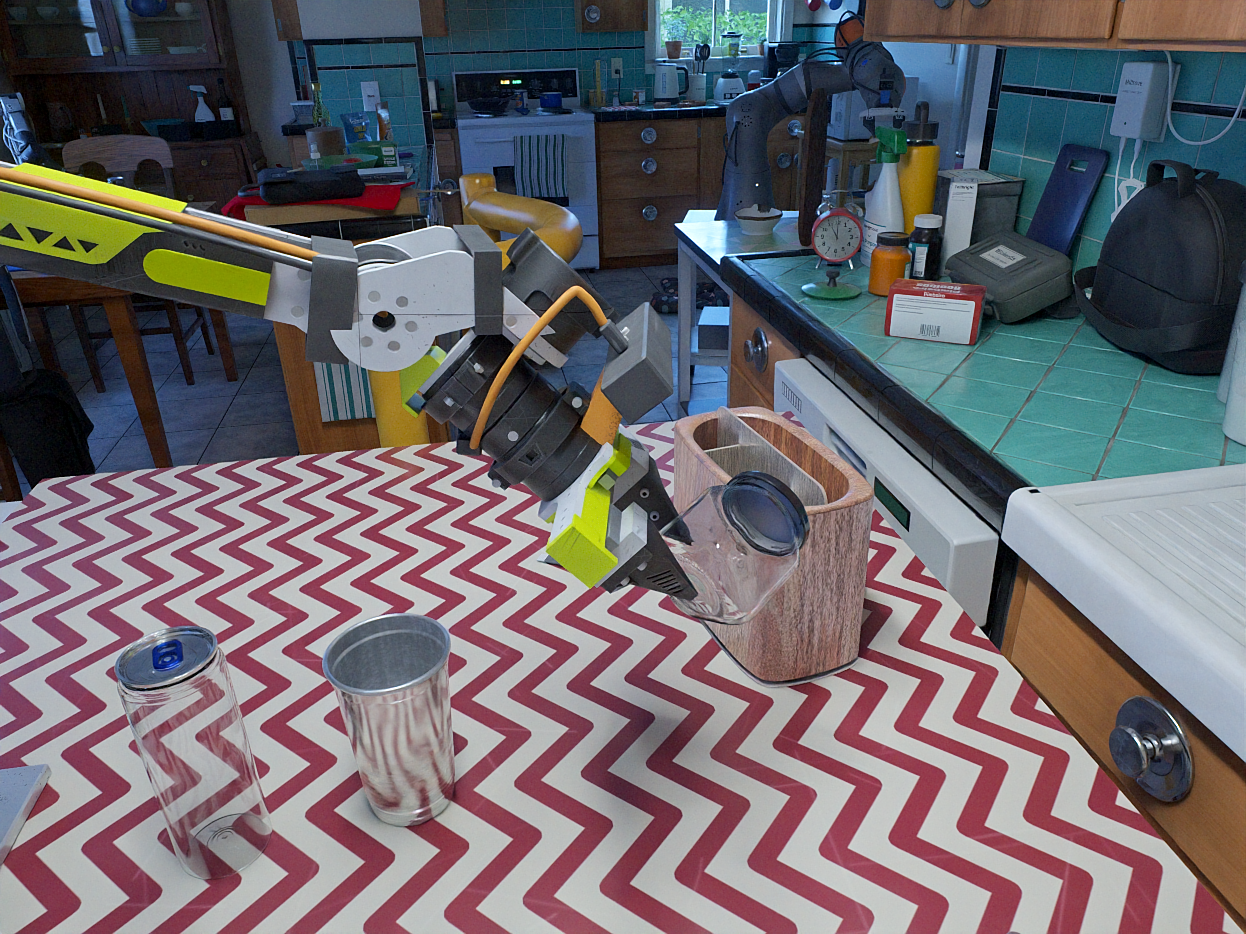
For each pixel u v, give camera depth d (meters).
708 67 5.601
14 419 2.373
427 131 3.789
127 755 0.662
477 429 0.498
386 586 0.855
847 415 1.276
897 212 1.713
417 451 1.127
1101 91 1.524
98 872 0.570
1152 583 0.764
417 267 0.453
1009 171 1.801
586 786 0.625
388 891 0.553
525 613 0.811
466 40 5.290
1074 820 0.589
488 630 0.789
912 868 0.559
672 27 5.467
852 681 0.717
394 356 0.469
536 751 0.656
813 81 3.026
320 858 0.576
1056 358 1.299
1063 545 0.845
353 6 3.551
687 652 0.755
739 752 0.650
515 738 0.669
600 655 0.754
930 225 1.625
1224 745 0.702
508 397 0.502
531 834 0.589
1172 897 0.536
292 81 5.225
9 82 4.881
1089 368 1.255
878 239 1.573
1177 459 0.995
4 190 0.379
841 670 0.726
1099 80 1.526
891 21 1.606
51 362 3.721
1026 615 0.950
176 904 0.548
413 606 0.825
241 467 1.097
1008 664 0.731
